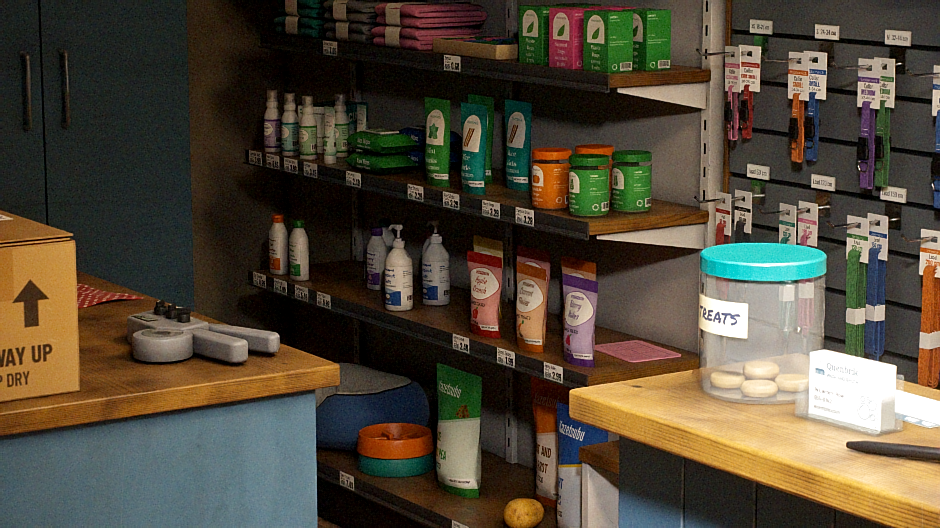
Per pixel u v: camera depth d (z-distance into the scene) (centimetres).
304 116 548.8
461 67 489.3
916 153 416.3
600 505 453.7
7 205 536.1
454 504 501.8
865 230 415.1
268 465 307.0
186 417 298.7
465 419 504.9
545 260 494.9
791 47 441.2
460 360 554.7
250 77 620.5
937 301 402.5
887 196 421.9
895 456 181.9
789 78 431.4
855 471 177.3
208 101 614.2
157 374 302.6
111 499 294.1
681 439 192.6
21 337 286.8
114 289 365.6
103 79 545.5
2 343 285.4
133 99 550.8
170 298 564.5
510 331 497.5
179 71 556.8
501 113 528.4
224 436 302.4
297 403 308.2
